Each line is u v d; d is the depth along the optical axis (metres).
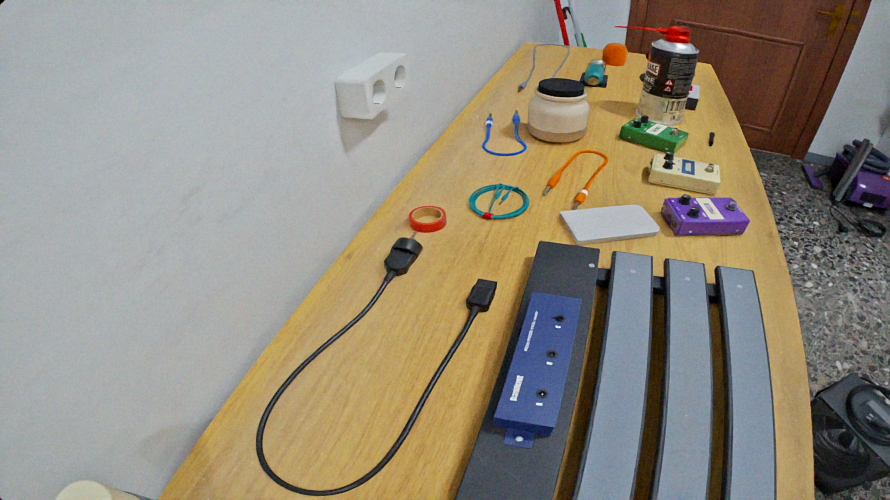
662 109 0.910
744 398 0.404
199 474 0.390
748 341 0.458
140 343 0.355
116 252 0.316
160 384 0.384
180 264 0.386
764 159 2.386
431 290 0.583
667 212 0.666
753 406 0.395
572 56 1.320
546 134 0.847
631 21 2.122
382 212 0.713
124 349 0.338
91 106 0.261
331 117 0.559
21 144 0.221
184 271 0.393
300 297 0.599
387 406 0.457
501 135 0.901
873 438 0.824
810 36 1.841
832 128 2.177
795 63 1.986
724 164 0.809
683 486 0.340
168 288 0.378
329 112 0.551
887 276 1.623
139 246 0.337
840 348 1.367
